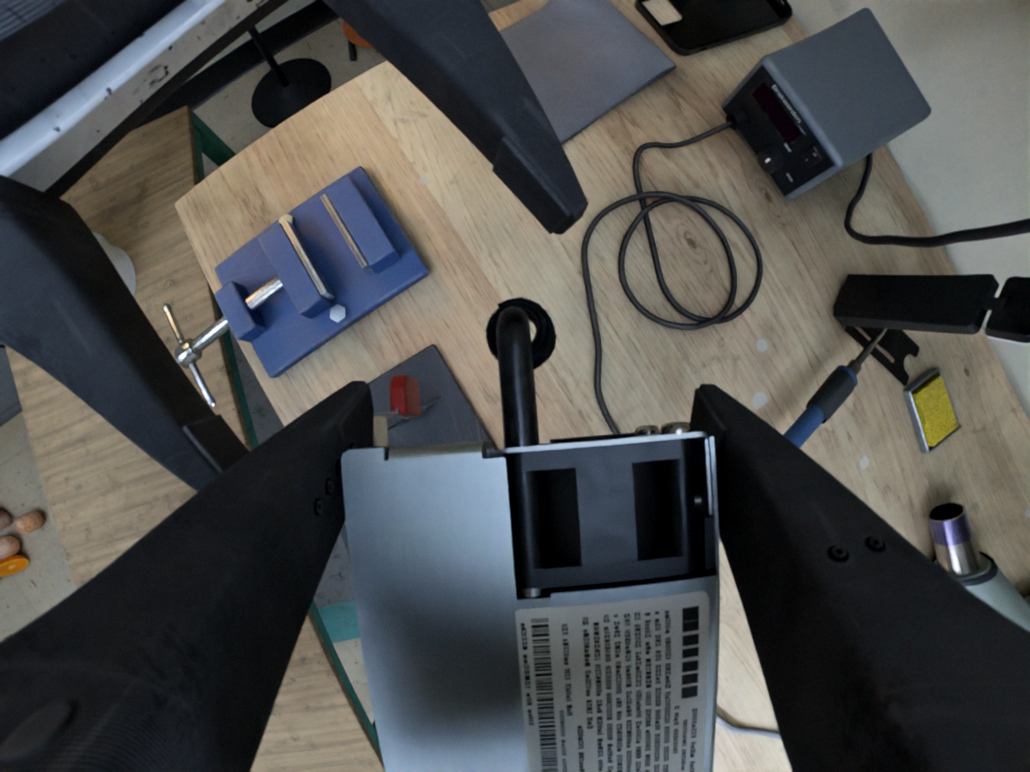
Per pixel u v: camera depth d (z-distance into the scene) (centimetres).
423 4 9.3
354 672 127.3
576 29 39.9
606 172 41.3
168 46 9.4
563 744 9.9
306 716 59.7
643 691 9.9
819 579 6.2
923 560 6.0
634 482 10.5
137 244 58.1
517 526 10.5
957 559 38.0
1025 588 44.1
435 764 10.0
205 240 39.5
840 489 7.9
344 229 35.9
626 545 10.3
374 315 40.4
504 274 40.9
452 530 10.4
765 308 42.1
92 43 8.8
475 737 10.0
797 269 42.3
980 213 39.6
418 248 40.5
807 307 42.3
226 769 5.4
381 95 40.3
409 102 40.4
